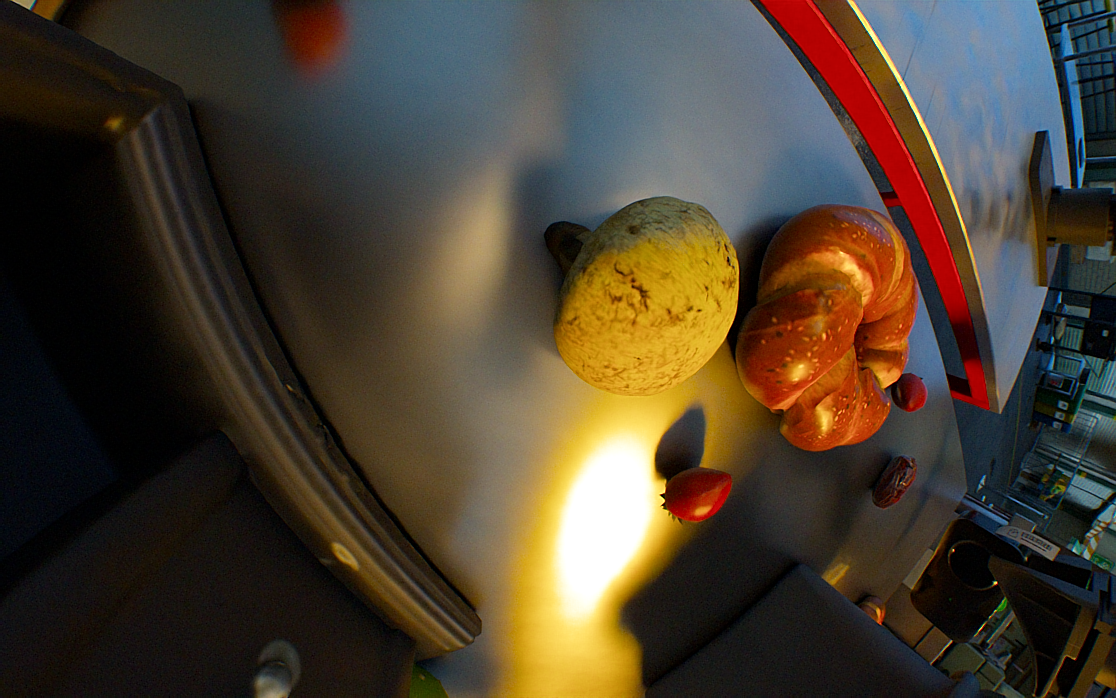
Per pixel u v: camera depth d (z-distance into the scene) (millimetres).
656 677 199
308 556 78
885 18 96
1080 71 1154
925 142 126
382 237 83
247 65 56
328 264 81
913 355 176
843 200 125
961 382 334
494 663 145
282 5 54
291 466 75
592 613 151
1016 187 171
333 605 77
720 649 185
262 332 73
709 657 185
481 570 124
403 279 88
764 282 110
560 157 91
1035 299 250
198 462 54
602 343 66
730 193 109
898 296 110
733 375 131
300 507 76
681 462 136
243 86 58
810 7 104
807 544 197
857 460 185
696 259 63
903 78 107
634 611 160
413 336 93
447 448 106
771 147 108
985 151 143
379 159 77
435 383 99
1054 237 198
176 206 51
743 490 154
